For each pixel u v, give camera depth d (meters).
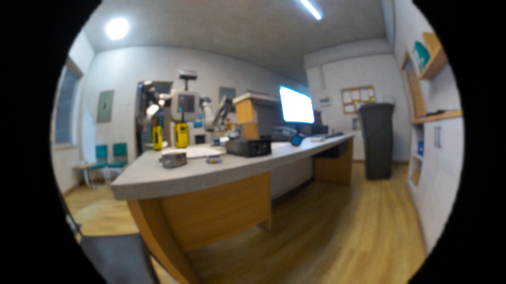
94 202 0.465
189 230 0.511
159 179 0.161
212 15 1.584
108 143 1.347
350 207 0.996
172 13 1.148
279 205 1.345
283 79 4.977
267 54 3.385
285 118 1.032
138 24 0.903
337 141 0.734
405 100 1.320
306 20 1.780
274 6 1.475
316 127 1.502
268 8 1.540
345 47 2.262
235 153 0.387
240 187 0.738
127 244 0.150
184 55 2.465
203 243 0.549
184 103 1.016
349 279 0.234
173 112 0.963
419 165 0.634
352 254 0.424
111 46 0.834
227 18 1.761
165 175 0.184
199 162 0.300
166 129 2.996
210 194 0.614
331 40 2.304
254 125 0.954
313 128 1.532
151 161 0.296
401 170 1.278
